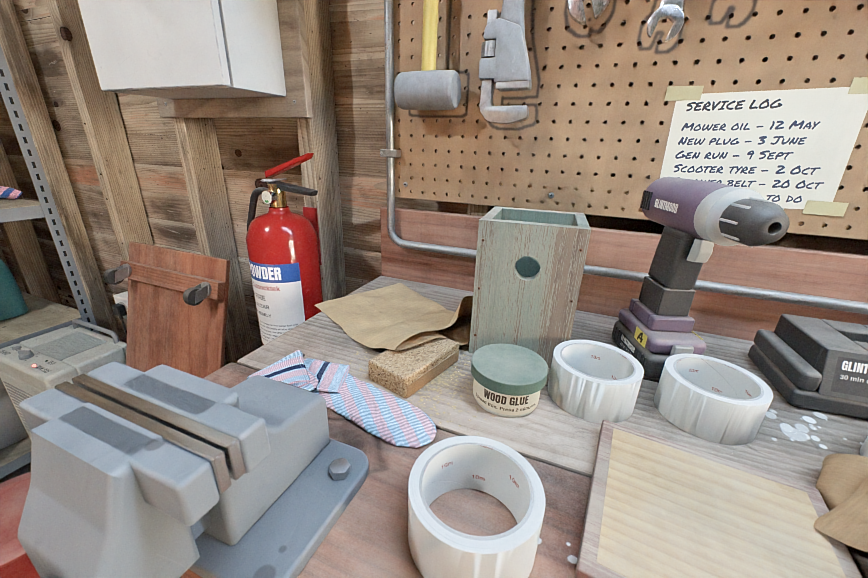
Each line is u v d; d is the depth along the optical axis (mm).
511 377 389
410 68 651
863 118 458
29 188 1512
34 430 197
